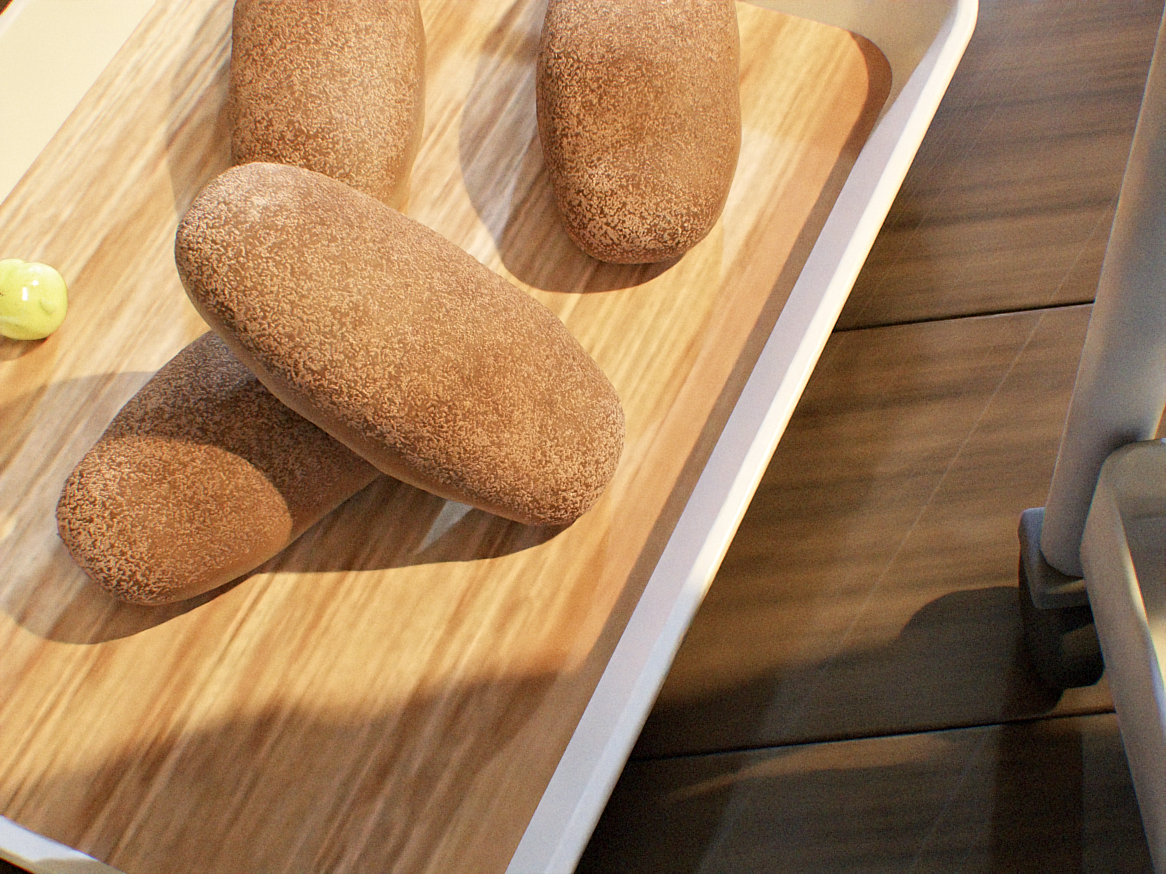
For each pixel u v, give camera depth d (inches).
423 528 23.90
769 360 24.12
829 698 22.46
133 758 22.61
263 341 21.67
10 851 21.51
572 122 25.27
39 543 24.39
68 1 28.39
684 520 23.30
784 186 26.25
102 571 22.73
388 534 23.91
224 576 23.06
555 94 25.57
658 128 25.00
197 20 29.25
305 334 21.64
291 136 25.71
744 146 26.71
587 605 23.07
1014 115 26.97
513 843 21.53
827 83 27.18
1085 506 18.83
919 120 24.81
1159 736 16.06
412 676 22.80
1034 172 26.38
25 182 27.81
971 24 25.64
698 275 25.58
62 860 21.66
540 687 22.54
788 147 26.62
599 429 23.07
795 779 21.96
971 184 26.38
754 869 21.43
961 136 26.87
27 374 25.89
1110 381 16.89
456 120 27.56
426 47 27.43
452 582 23.44
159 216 27.17
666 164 24.84
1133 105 26.83
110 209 27.35
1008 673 22.39
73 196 27.56
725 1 26.34
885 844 21.43
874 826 21.55
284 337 21.63
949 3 26.14
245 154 25.97
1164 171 14.32
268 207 21.90
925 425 24.35
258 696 22.88
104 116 28.36
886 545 23.48
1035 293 25.28
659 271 25.69
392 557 23.72
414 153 26.51
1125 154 26.38
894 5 27.13
